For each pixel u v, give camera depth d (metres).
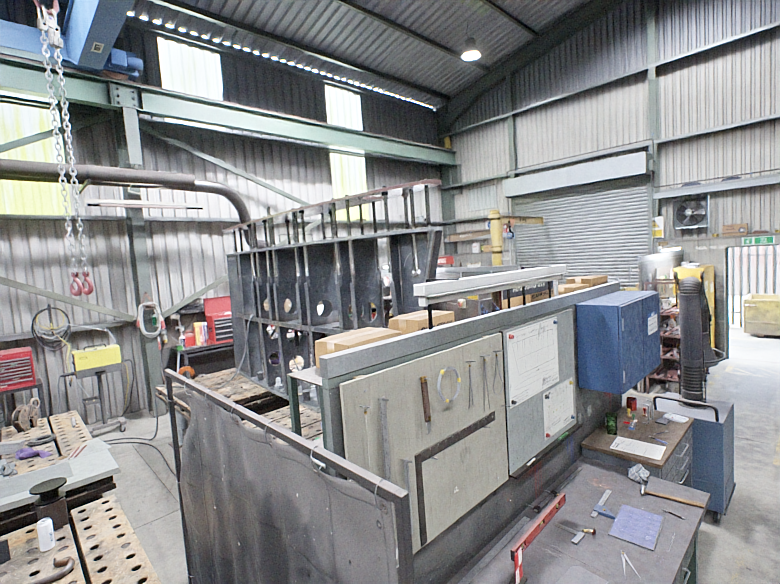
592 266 9.067
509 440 2.244
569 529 2.114
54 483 2.536
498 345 2.130
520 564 1.807
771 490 3.683
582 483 2.522
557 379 2.641
